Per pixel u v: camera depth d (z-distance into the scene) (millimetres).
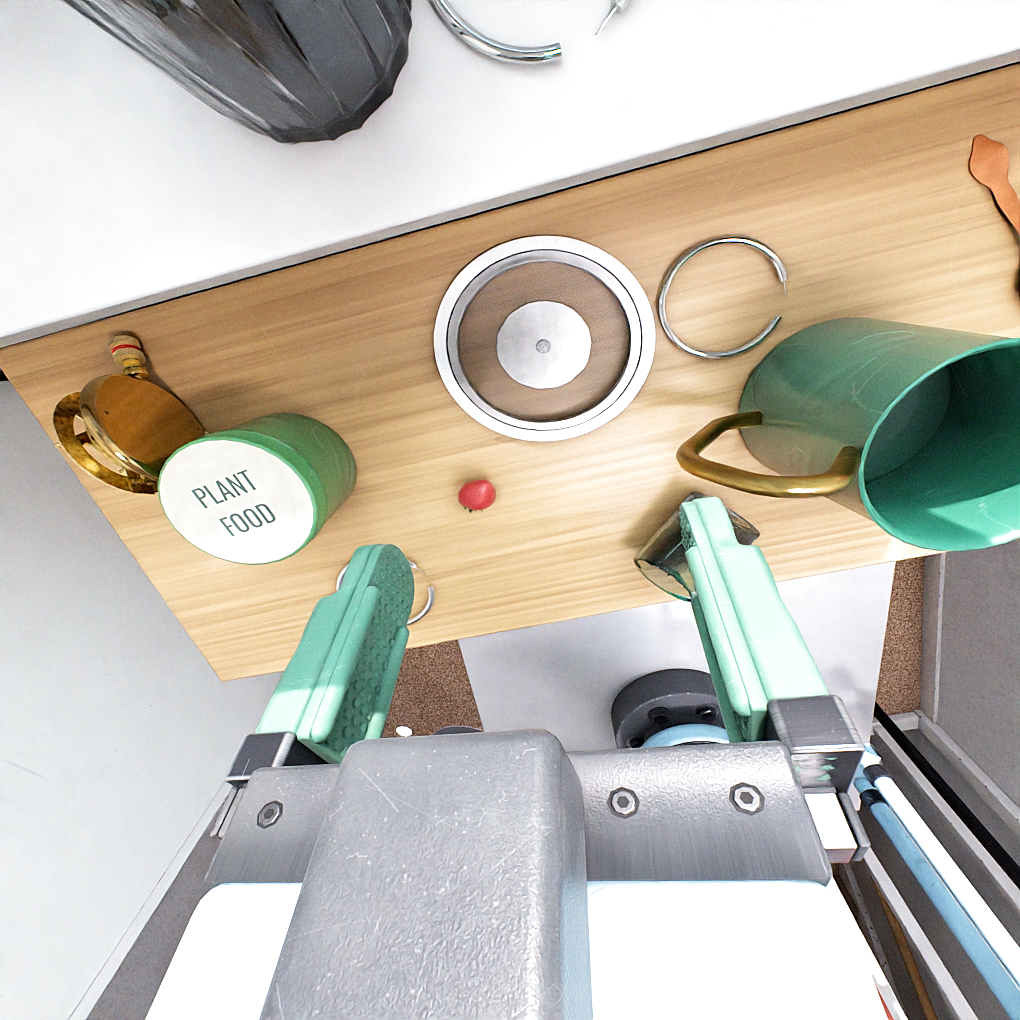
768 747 82
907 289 298
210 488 279
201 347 321
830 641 614
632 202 283
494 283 299
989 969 419
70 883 447
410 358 321
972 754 1490
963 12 167
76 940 440
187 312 312
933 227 285
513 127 182
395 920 57
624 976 64
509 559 380
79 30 174
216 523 288
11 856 412
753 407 307
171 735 578
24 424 511
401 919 57
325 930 58
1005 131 266
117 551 573
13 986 393
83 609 520
